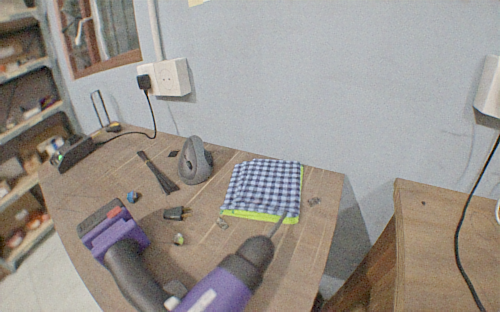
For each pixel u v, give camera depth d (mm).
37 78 980
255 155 444
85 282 182
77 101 992
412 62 223
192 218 300
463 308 106
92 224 202
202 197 340
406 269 173
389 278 316
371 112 298
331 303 602
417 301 136
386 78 257
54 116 1222
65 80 972
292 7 264
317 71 306
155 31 386
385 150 317
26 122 771
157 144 519
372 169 349
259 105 395
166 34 398
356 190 392
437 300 128
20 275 648
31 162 888
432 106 237
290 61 318
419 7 175
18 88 840
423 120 256
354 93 296
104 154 494
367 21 226
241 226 285
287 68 327
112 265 174
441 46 186
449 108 221
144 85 438
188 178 357
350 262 534
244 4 292
